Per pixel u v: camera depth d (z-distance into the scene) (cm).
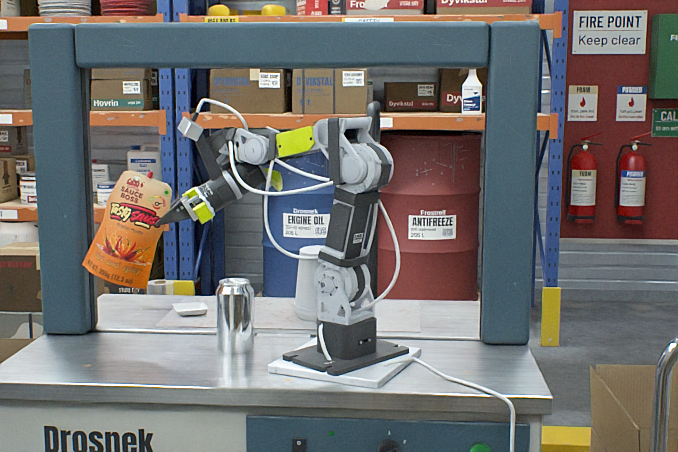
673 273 519.5
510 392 136.0
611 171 511.5
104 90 439.3
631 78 502.9
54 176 161.9
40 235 164.0
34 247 342.8
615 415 193.2
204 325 172.9
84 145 163.8
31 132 537.6
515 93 153.2
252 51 155.7
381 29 153.4
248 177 155.6
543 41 484.6
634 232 515.8
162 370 146.3
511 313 159.1
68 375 143.7
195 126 149.1
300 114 430.3
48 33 158.1
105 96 439.7
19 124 437.8
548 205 423.0
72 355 154.4
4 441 144.5
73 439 143.4
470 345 160.6
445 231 442.6
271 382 140.5
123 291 454.6
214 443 141.7
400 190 442.7
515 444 137.0
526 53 152.1
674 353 130.7
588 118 508.0
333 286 144.4
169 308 187.0
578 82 505.5
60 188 162.2
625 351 425.1
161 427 142.0
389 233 450.3
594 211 503.0
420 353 154.3
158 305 189.5
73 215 162.8
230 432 141.2
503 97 153.5
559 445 293.4
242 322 153.7
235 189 155.2
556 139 418.0
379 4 421.6
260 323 174.4
